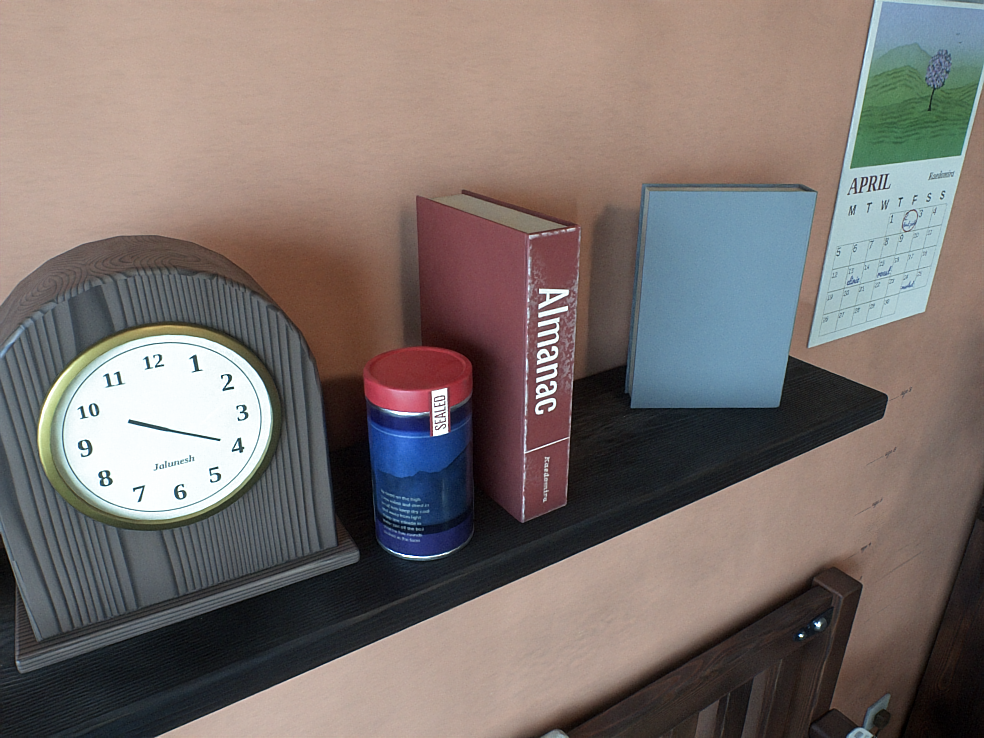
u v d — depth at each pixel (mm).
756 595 1220
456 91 617
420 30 582
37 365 386
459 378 490
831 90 877
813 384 796
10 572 518
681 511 1014
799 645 1241
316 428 481
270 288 590
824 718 1357
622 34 687
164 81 499
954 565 1705
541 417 542
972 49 1002
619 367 838
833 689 1358
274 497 484
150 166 512
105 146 493
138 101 495
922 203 1068
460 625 851
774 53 803
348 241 612
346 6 546
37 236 490
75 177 490
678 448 674
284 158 560
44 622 437
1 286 489
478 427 592
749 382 733
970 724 1750
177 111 509
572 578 934
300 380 463
